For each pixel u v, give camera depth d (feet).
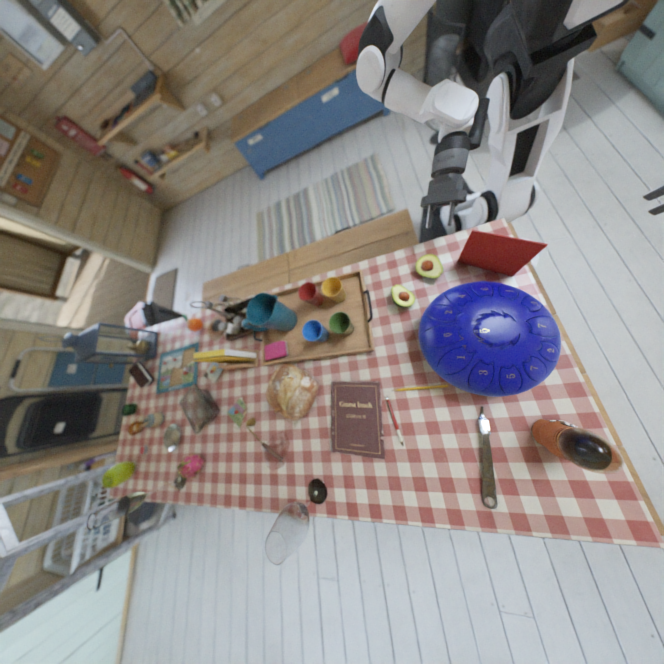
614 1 1.275
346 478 2.012
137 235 8.677
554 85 1.793
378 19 1.419
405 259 2.375
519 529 1.519
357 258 3.734
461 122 1.595
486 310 1.504
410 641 3.268
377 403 2.021
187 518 5.243
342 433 2.065
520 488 1.571
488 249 1.783
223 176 8.697
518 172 2.371
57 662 4.070
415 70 6.351
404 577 3.487
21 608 3.221
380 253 3.594
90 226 7.286
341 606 3.689
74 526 3.580
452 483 1.720
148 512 4.955
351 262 3.758
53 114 6.306
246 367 2.759
